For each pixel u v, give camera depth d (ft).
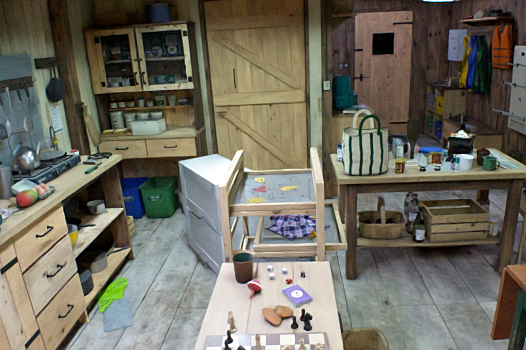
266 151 14.280
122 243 10.833
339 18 13.050
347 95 14.570
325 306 4.106
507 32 14.785
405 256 10.394
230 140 14.228
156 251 11.391
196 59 12.952
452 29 21.202
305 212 5.072
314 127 13.646
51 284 7.101
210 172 9.766
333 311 4.023
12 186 7.113
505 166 8.775
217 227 9.314
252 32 13.059
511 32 15.005
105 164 9.274
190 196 10.684
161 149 12.719
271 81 13.510
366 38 21.871
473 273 9.434
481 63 17.013
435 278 9.360
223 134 14.174
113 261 10.161
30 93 9.454
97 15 12.052
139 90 12.567
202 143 13.362
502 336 5.621
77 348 7.658
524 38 14.218
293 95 13.549
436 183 8.726
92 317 8.614
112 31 12.046
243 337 3.654
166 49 12.794
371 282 9.365
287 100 13.612
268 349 3.492
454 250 10.527
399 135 23.311
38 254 6.772
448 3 21.045
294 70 13.357
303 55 13.194
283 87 13.549
